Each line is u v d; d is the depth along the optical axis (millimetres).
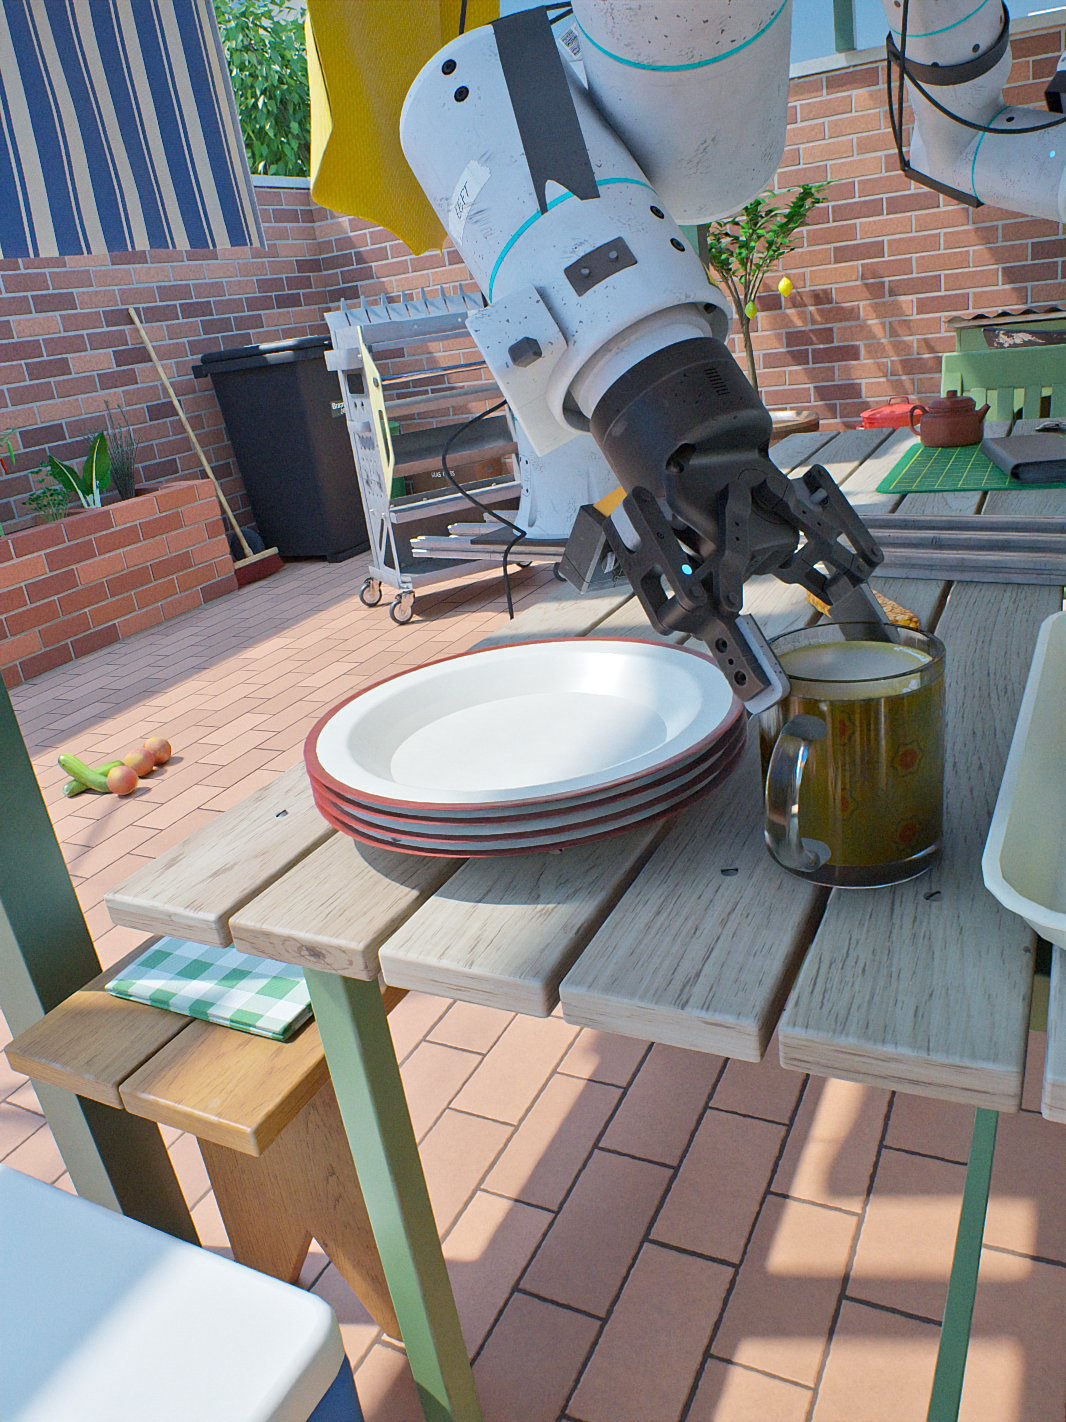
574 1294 1103
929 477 1235
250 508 5285
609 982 408
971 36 960
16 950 968
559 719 599
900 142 990
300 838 564
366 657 3415
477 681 646
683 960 415
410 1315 718
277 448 4756
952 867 450
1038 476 1129
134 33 1065
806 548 485
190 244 1144
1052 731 536
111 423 4486
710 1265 1114
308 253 5556
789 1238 1132
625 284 452
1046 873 426
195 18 1125
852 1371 978
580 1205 1216
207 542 4441
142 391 4625
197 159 1145
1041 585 800
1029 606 758
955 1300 862
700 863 483
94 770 2665
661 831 527
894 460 1387
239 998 908
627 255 454
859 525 498
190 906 509
